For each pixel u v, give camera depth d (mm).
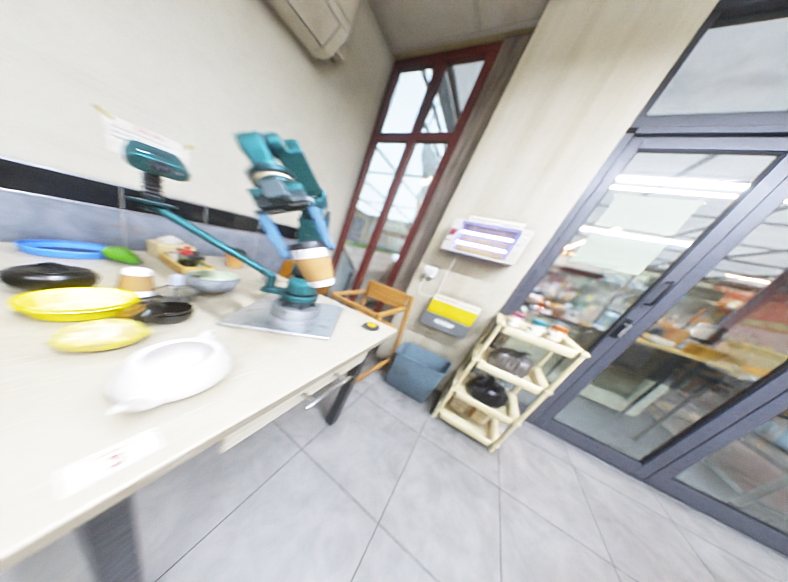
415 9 1039
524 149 965
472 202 1103
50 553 447
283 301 620
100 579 298
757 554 848
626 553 729
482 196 1076
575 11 826
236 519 566
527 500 818
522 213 1003
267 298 707
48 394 257
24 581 410
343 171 1478
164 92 719
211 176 929
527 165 968
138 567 353
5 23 494
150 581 445
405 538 617
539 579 606
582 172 881
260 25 814
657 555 748
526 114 944
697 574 723
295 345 495
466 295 1185
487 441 990
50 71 559
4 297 399
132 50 635
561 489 902
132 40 627
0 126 546
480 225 1037
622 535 784
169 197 852
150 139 745
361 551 568
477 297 1157
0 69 514
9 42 507
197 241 1006
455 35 1109
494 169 1033
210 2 699
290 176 317
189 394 283
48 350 315
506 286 1080
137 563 345
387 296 1209
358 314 808
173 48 689
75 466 202
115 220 774
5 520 163
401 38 1200
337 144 1334
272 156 318
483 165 1054
